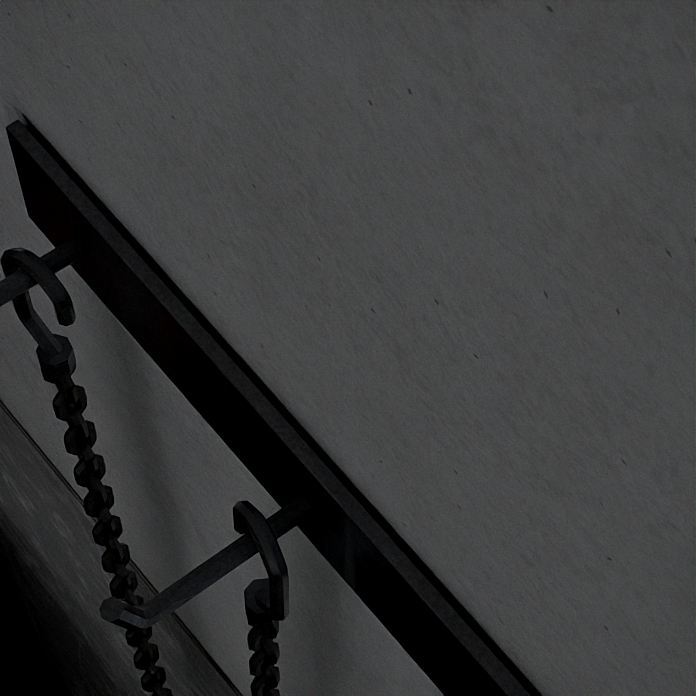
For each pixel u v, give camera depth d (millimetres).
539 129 396
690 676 504
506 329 470
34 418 1072
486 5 384
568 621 556
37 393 1021
